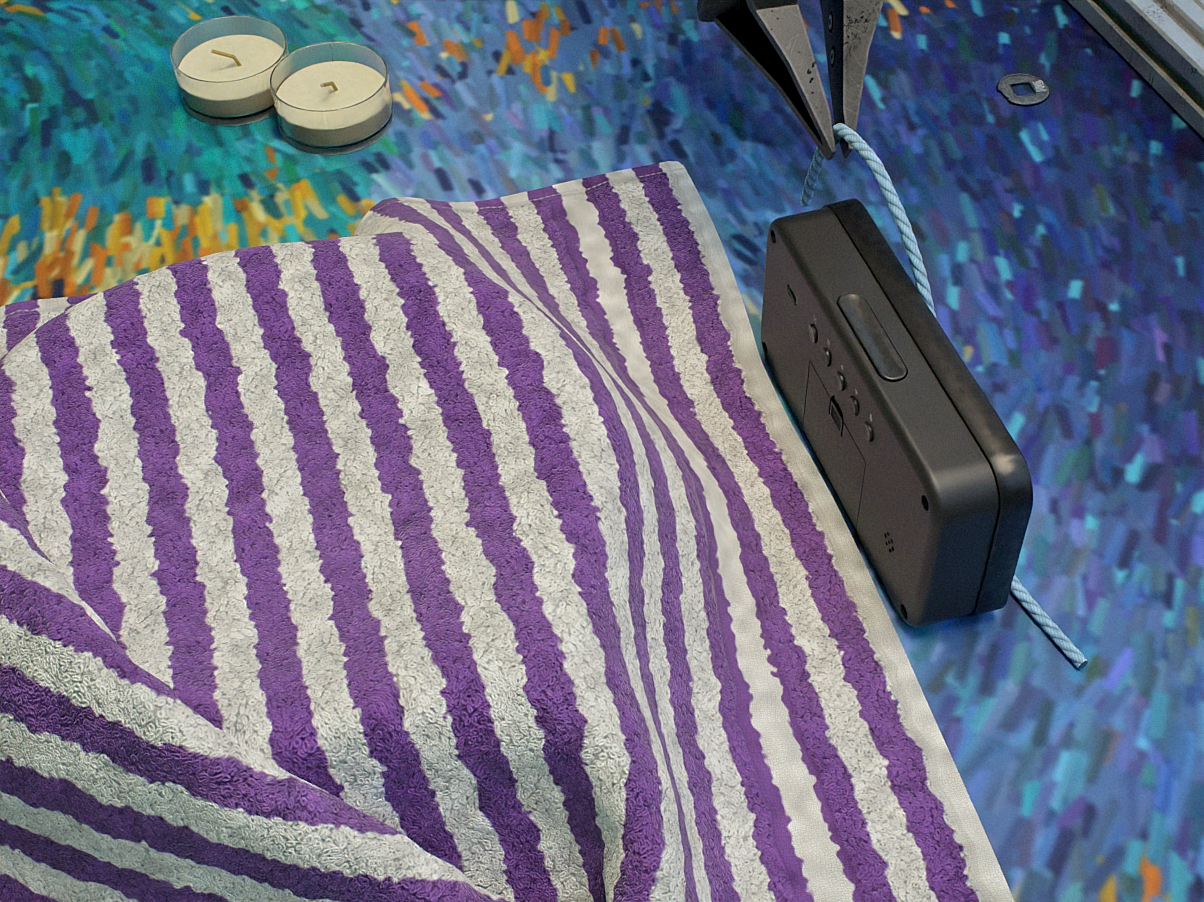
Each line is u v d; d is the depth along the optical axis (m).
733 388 0.671
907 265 0.725
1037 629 0.594
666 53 0.834
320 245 0.624
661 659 0.548
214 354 0.594
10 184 0.775
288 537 0.544
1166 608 0.599
